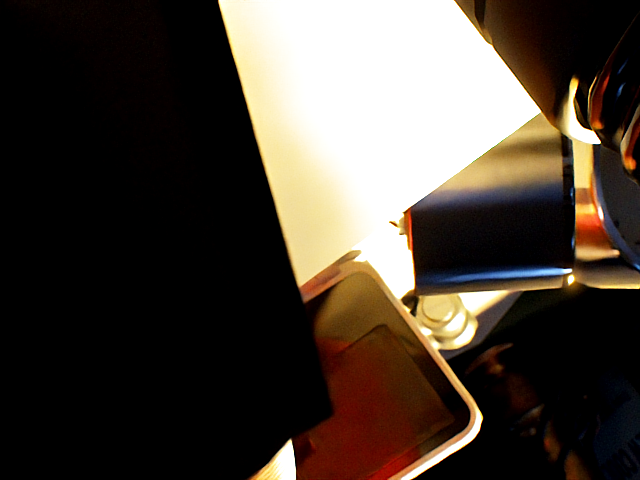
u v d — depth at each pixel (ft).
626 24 0.429
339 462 2.124
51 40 0.215
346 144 0.743
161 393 0.165
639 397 5.334
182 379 0.170
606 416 5.511
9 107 0.211
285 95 0.659
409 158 0.806
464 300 2.775
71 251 0.188
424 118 0.770
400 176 0.822
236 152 0.199
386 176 0.810
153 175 0.188
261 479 1.333
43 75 0.211
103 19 0.212
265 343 0.171
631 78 0.443
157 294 0.176
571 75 0.454
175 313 0.173
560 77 0.455
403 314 2.149
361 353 2.152
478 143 0.846
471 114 0.802
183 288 0.175
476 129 0.825
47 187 0.197
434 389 2.122
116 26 0.209
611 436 5.534
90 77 0.206
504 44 0.478
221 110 0.204
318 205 0.791
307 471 2.127
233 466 0.180
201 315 0.171
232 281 0.173
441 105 0.768
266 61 0.622
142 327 0.175
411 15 0.661
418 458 2.105
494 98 0.801
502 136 0.858
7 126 0.209
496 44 0.487
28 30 0.219
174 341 0.171
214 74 0.210
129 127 0.196
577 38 0.436
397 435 2.123
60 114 0.204
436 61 0.718
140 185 0.189
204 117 0.196
